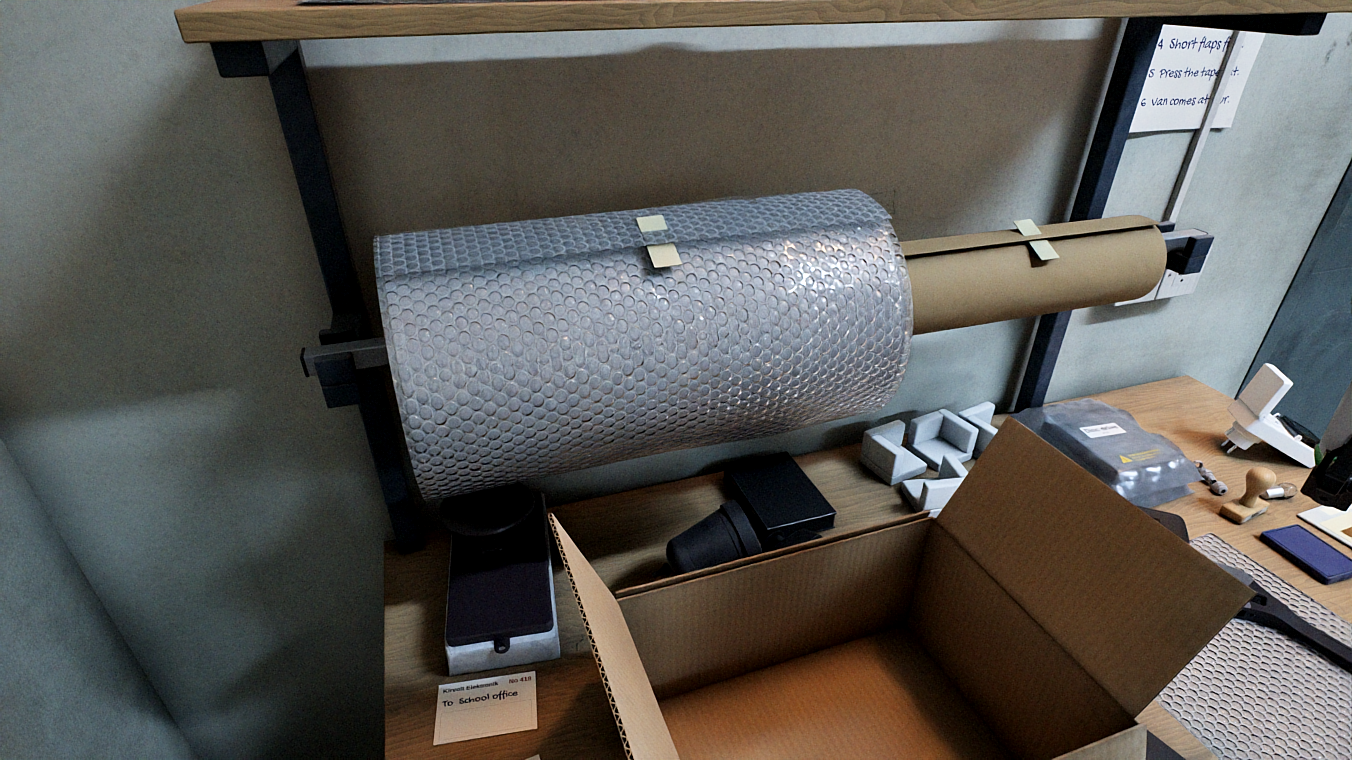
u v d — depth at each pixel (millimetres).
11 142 626
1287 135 1118
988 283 775
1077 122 979
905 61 854
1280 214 1207
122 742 867
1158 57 961
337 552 950
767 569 693
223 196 699
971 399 1195
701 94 798
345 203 738
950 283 760
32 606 747
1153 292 1160
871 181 923
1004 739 695
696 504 1012
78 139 640
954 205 984
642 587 652
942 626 758
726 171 854
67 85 618
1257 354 1388
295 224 732
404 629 824
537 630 770
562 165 789
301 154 661
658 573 807
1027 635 638
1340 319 1603
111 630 887
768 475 1022
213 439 819
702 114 810
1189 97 1013
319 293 775
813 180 896
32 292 688
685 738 705
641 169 820
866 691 750
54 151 639
